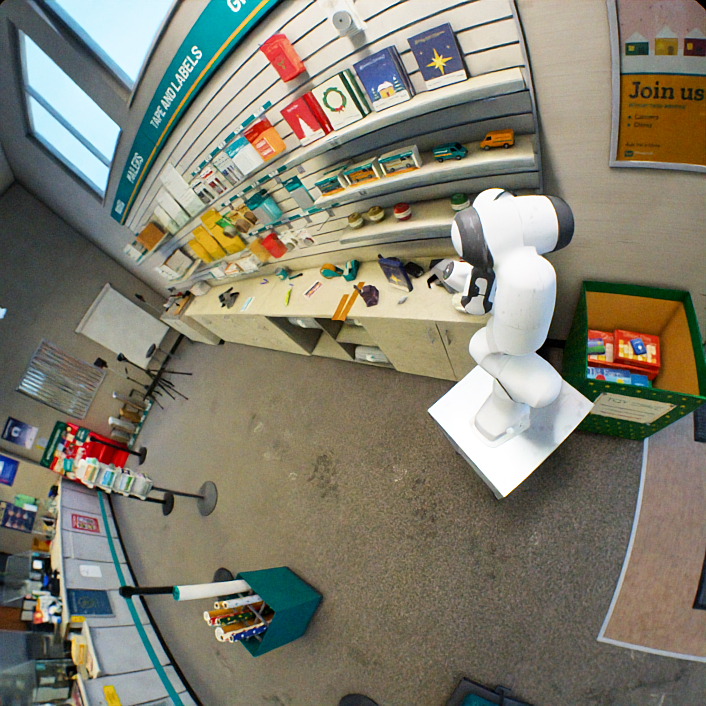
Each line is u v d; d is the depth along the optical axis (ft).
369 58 1.757
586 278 3.327
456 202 2.852
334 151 3.271
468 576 3.901
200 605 6.025
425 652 3.384
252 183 4.365
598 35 0.842
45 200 7.856
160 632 5.997
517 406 2.151
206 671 4.627
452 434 2.879
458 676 2.860
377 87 2.040
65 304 10.587
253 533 6.624
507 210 1.113
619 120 1.379
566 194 2.445
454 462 5.205
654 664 1.324
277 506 6.734
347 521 5.641
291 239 5.310
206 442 9.758
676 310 2.588
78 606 4.701
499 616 3.230
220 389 11.052
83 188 6.128
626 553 2.661
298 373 8.966
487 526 4.237
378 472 5.926
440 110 2.237
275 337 8.288
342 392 7.634
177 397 13.085
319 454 6.961
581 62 1.138
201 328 11.847
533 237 1.113
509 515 4.137
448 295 3.929
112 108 3.035
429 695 2.816
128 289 13.544
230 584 4.035
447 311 3.794
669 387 2.682
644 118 1.197
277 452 7.705
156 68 2.291
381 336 5.264
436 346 4.708
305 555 5.625
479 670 2.782
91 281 11.599
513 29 1.159
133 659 4.225
